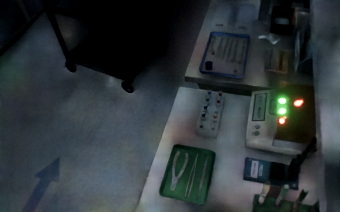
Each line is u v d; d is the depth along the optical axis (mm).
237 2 1597
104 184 1944
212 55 1317
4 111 2440
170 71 2620
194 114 1107
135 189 1906
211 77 1230
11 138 2249
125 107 2377
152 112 2323
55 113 2386
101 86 2555
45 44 3021
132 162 2039
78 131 2249
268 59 1267
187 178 934
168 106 2352
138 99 2425
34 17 3316
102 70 2413
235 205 870
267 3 1383
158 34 2996
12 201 1907
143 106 2371
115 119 2302
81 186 1946
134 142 2148
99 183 1951
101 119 2312
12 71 2774
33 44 3036
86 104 2428
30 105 2465
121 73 2352
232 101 1136
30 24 3273
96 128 2256
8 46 3021
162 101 2392
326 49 532
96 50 2571
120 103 2409
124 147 2125
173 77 2567
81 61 2476
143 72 2636
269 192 889
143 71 2645
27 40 3091
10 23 2920
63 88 2572
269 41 1359
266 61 1259
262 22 1460
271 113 953
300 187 892
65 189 1939
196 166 960
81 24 3217
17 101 2507
